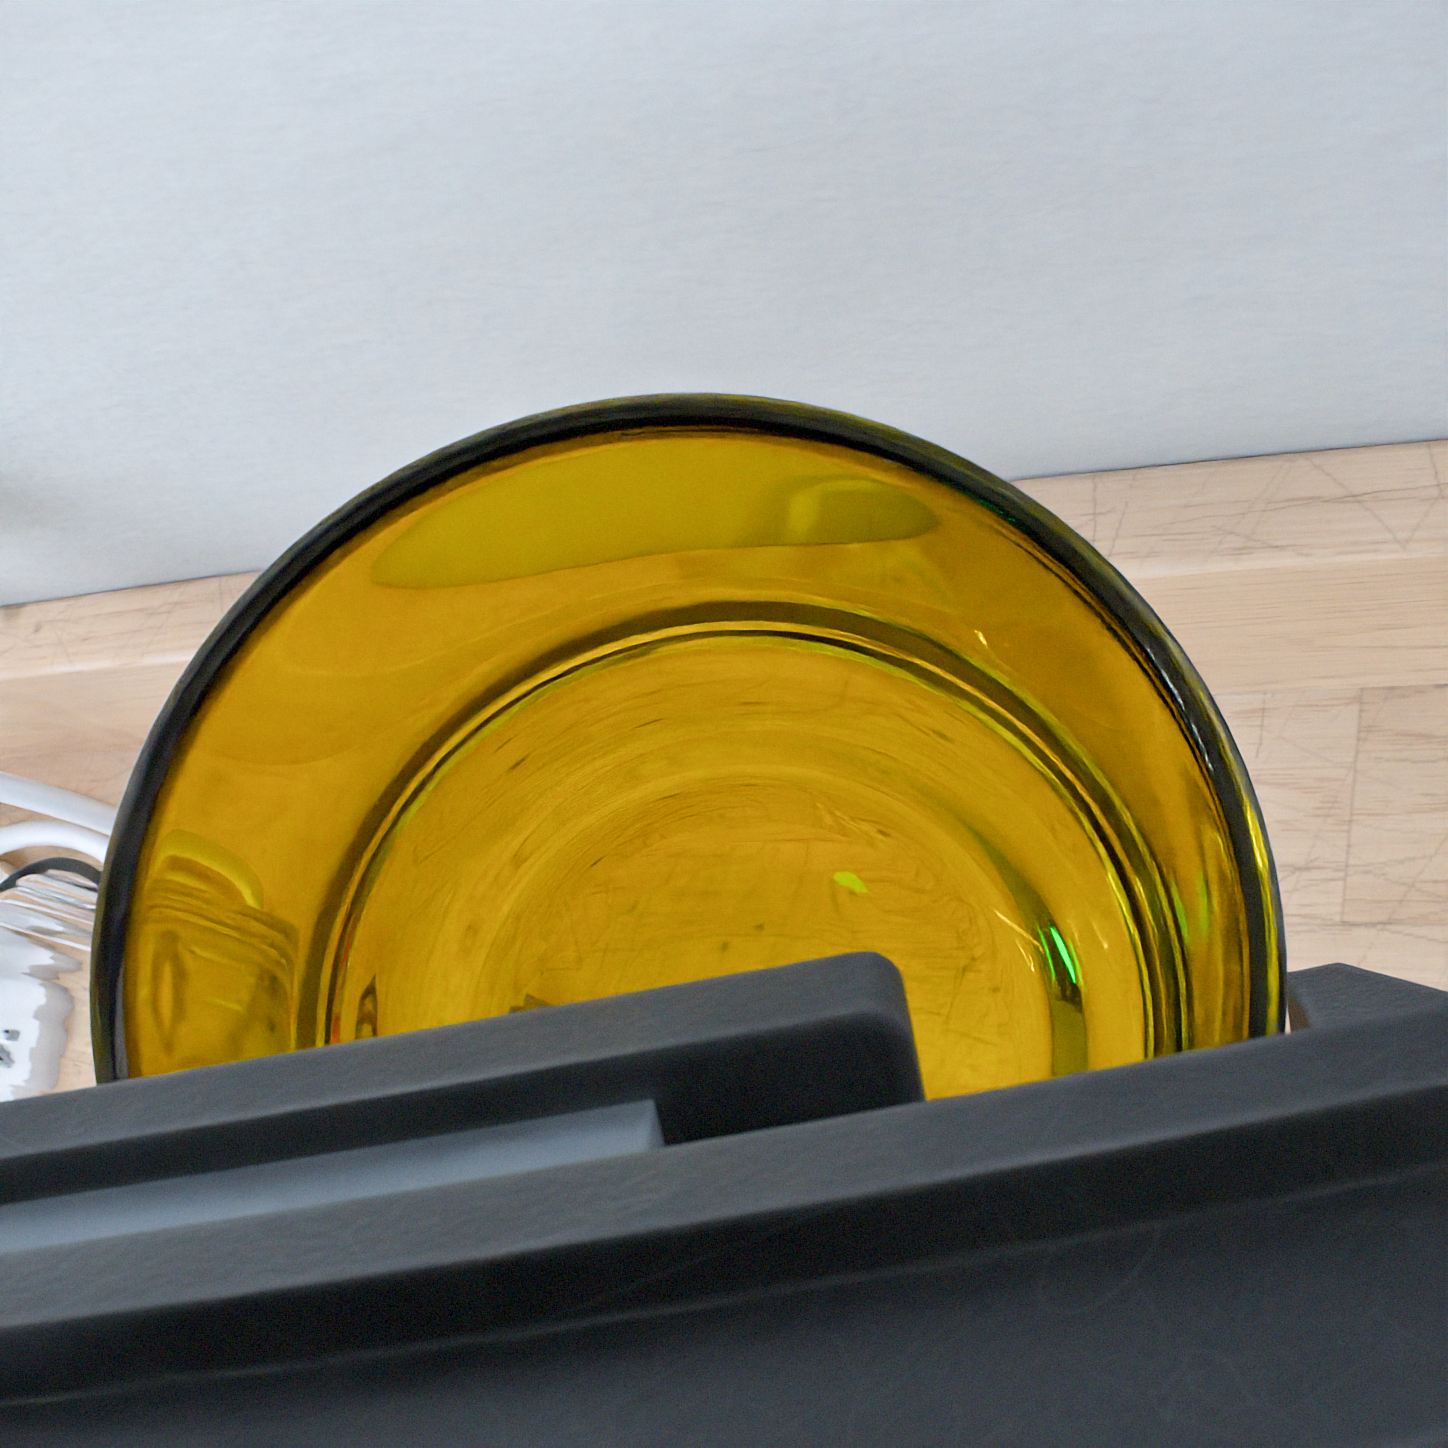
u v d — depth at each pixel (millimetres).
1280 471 347
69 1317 99
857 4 245
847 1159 98
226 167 304
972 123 267
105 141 300
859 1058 112
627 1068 113
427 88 277
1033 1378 87
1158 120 260
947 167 279
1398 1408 80
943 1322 92
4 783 489
